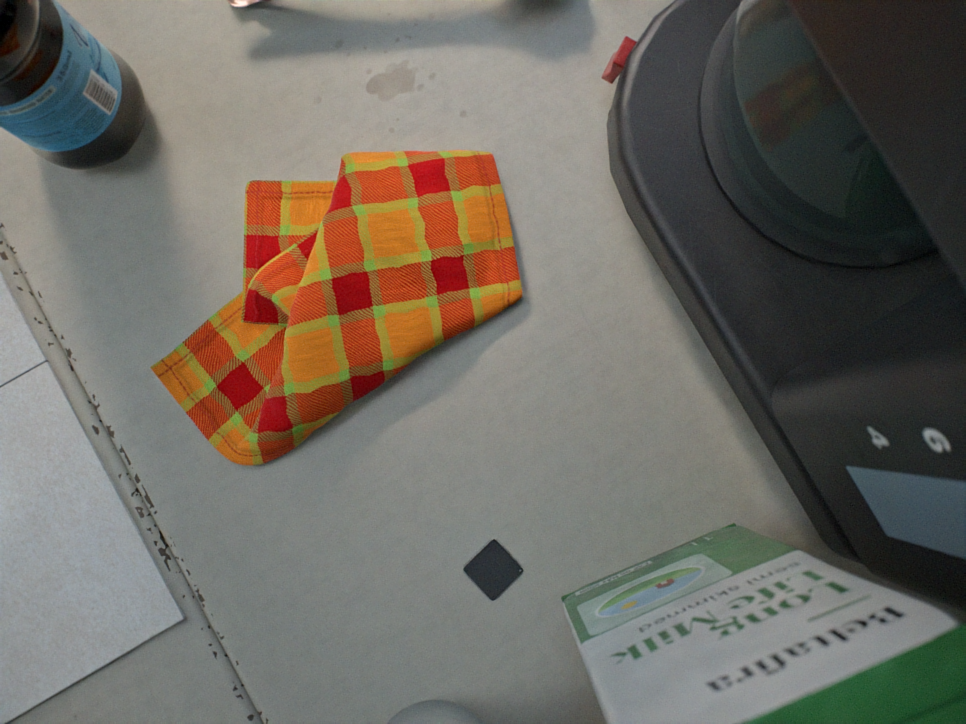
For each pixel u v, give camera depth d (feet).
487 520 1.276
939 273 1.178
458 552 1.272
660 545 1.274
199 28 1.336
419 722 1.108
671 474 1.283
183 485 1.277
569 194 1.318
